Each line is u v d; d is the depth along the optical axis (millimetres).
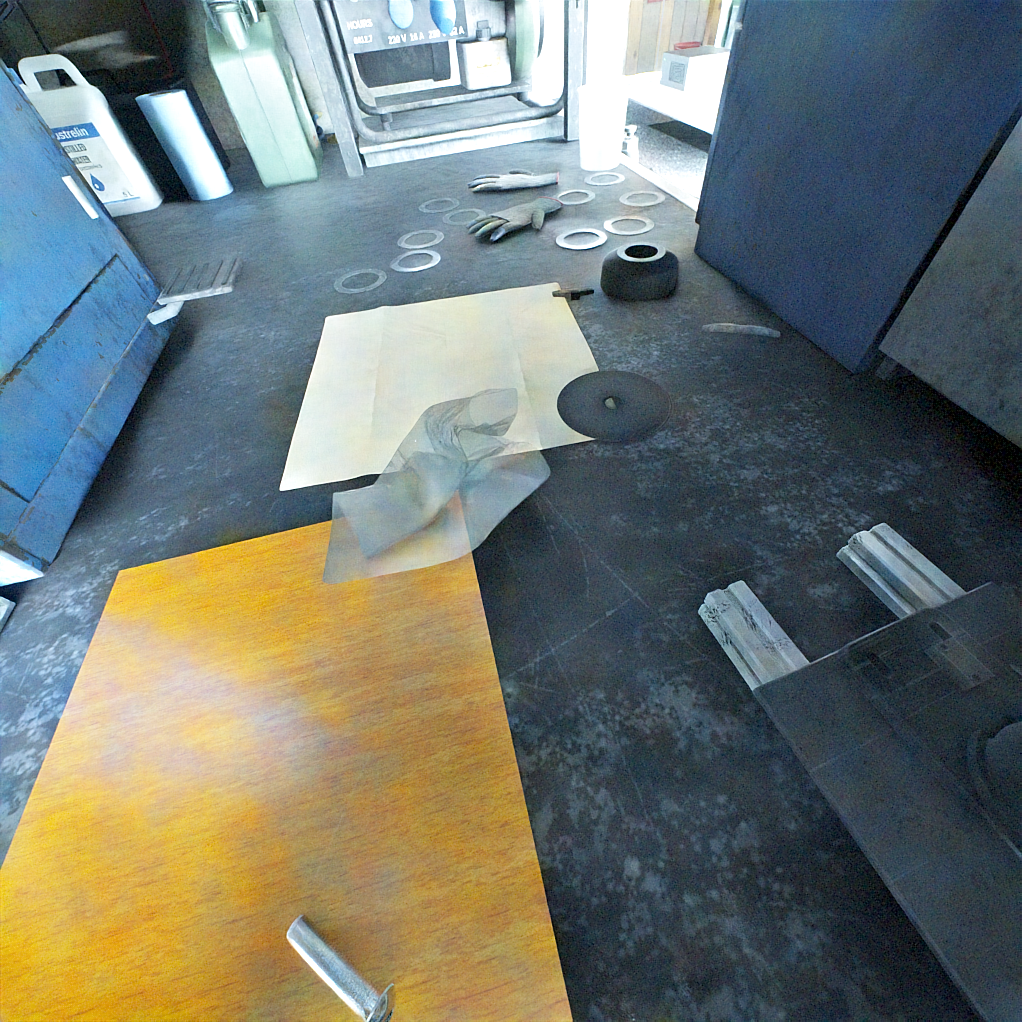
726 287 637
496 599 351
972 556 341
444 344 598
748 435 444
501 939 226
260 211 1049
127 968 231
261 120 1061
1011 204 329
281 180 1153
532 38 1155
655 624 327
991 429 422
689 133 3202
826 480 400
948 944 189
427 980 219
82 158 1025
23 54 1277
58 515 396
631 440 449
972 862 205
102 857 262
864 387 475
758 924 223
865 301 456
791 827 246
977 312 365
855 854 237
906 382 475
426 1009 213
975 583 327
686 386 501
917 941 215
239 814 271
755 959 216
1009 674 245
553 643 324
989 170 336
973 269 361
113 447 516
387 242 856
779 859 238
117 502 456
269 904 242
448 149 1236
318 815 267
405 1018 212
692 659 309
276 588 372
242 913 241
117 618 366
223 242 932
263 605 363
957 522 361
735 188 594
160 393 581
